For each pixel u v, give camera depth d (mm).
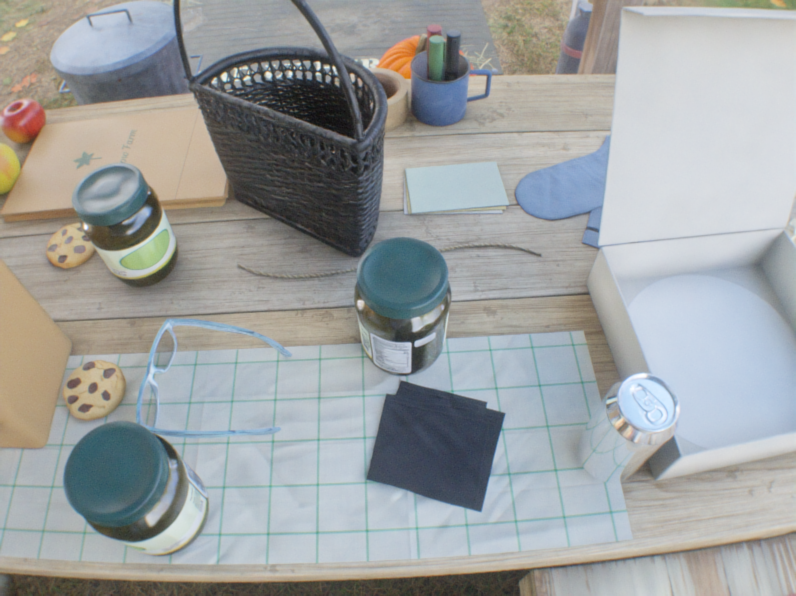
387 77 882
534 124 874
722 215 636
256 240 755
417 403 612
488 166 813
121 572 521
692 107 564
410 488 556
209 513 554
